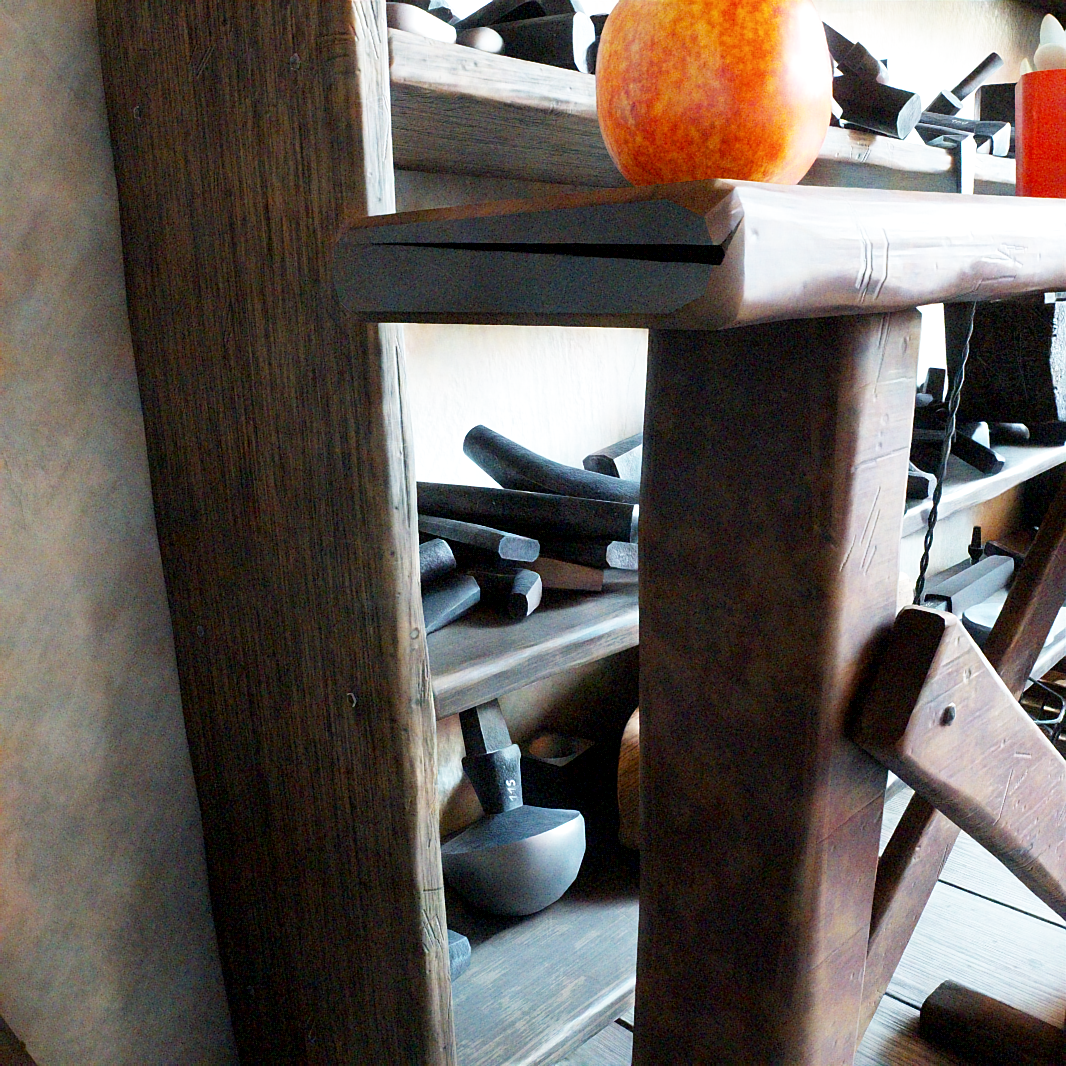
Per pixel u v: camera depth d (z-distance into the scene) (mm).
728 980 364
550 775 888
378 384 473
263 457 550
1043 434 1169
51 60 583
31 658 629
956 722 335
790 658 325
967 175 862
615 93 287
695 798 363
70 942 673
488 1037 650
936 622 325
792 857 335
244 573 593
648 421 357
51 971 666
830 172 804
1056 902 458
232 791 669
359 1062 624
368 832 555
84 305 620
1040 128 444
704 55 271
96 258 620
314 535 530
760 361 317
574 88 534
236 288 535
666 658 364
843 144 729
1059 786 417
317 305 486
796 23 273
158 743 698
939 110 1123
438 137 604
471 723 786
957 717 335
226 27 493
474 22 626
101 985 693
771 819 339
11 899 640
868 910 362
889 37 1244
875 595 327
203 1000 754
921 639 325
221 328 554
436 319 277
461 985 700
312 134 462
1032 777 393
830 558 311
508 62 502
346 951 603
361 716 535
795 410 311
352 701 535
